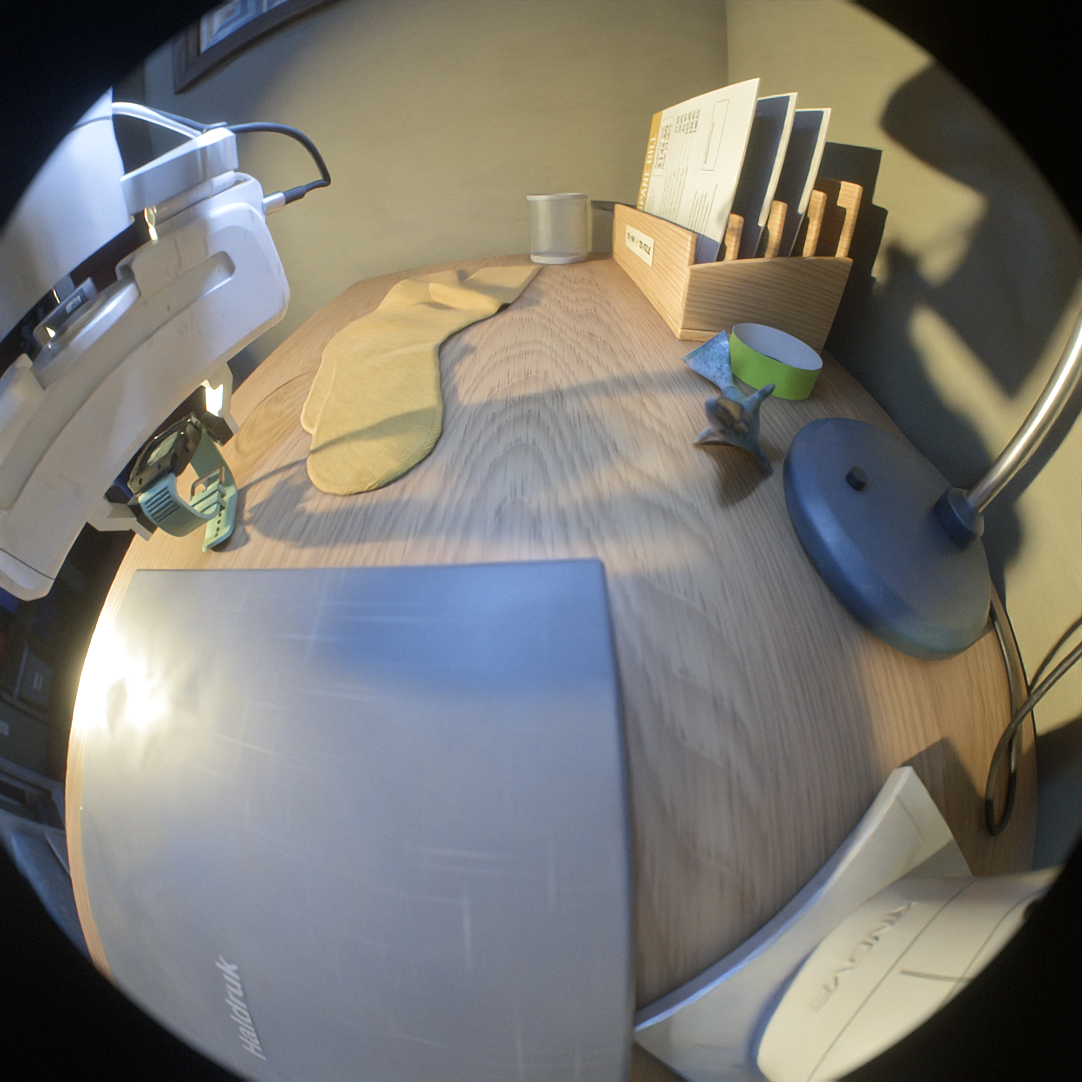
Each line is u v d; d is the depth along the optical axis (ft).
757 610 0.388
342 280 1.573
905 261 0.428
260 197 0.285
